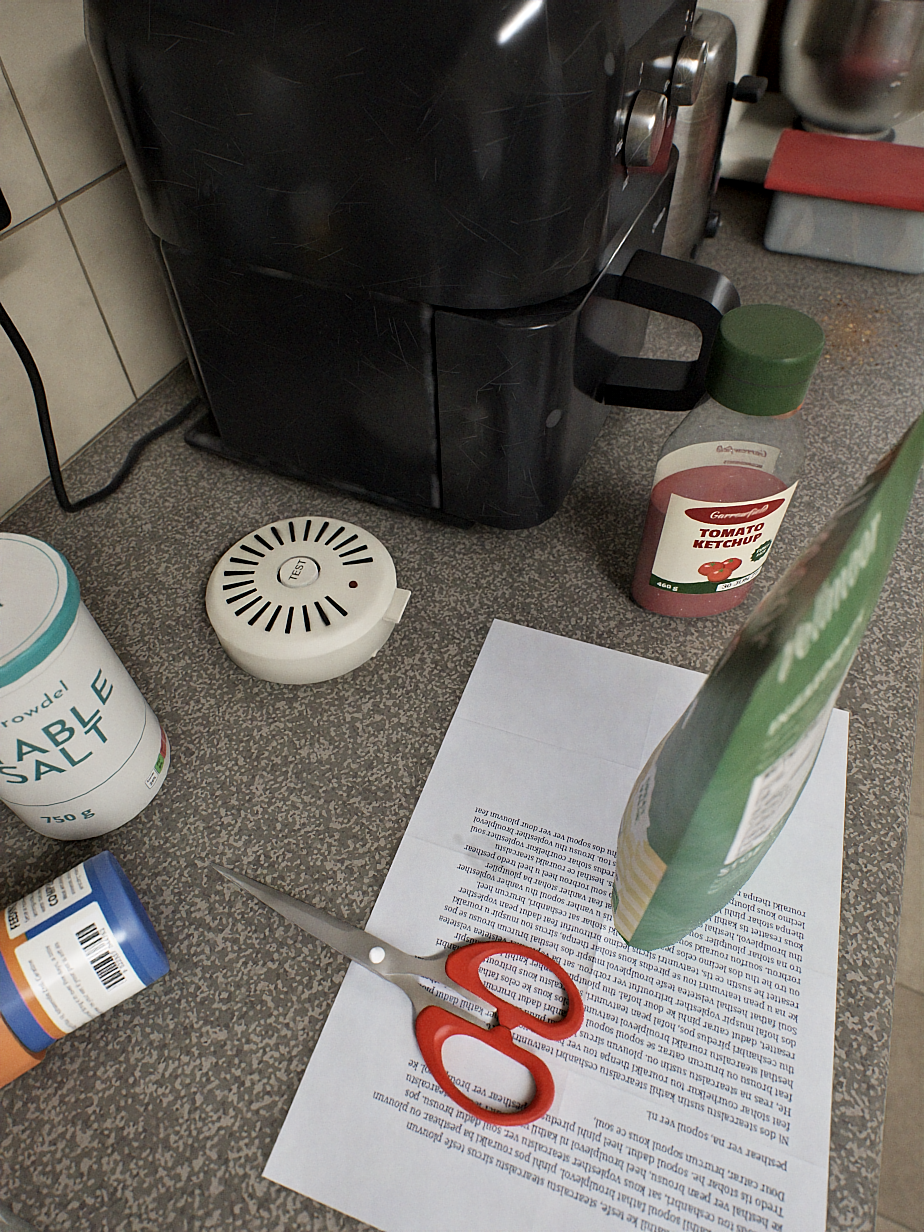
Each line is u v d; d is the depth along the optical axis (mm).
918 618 480
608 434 595
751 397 355
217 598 446
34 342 520
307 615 435
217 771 417
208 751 425
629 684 449
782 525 531
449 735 429
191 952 359
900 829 394
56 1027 306
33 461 548
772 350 342
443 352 410
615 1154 308
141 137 391
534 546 521
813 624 198
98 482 564
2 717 309
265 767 418
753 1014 340
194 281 447
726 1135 312
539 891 374
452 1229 294
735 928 363
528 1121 311
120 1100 322
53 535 531
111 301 568
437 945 359
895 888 375
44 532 532
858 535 211
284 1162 308
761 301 715
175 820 400
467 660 462
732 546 428
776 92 1017
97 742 352
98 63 379
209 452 566
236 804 405
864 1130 314
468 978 344
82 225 526
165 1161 309
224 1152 311
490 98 317
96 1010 315
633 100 365
